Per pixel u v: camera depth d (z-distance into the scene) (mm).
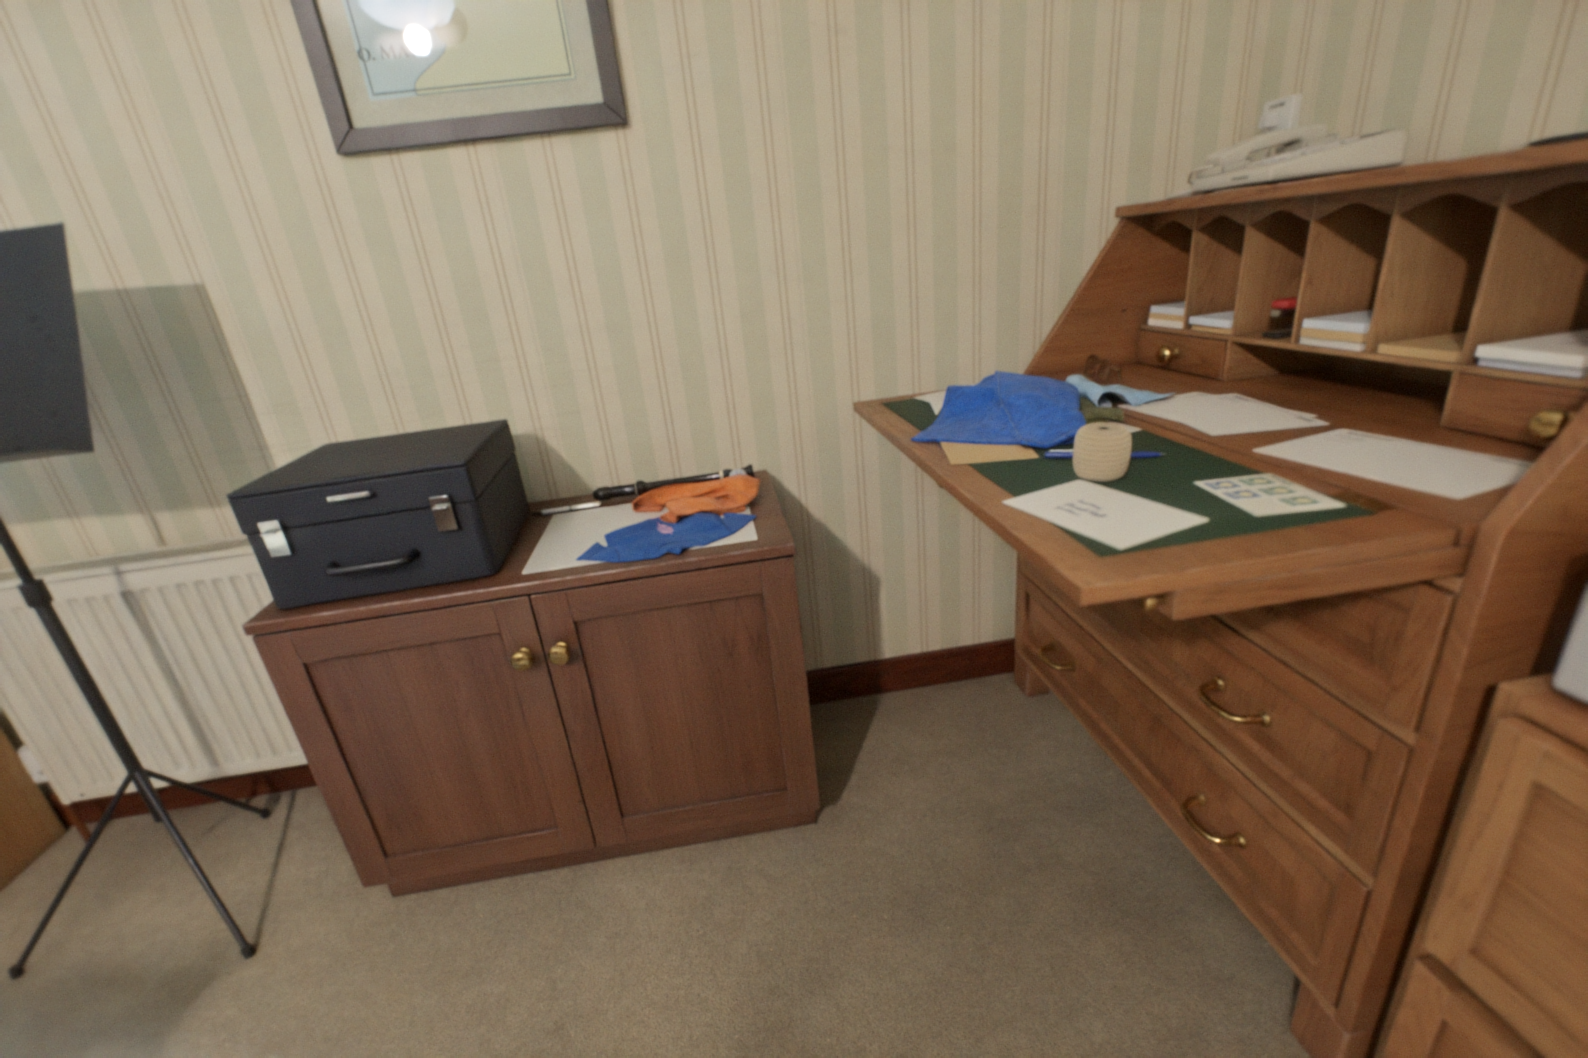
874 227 1326
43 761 1393
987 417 1052
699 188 1268
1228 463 805
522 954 1150
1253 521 653
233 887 1357
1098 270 1334
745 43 1195
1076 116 1296
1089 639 1282
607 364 1361
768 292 1347
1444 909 655
